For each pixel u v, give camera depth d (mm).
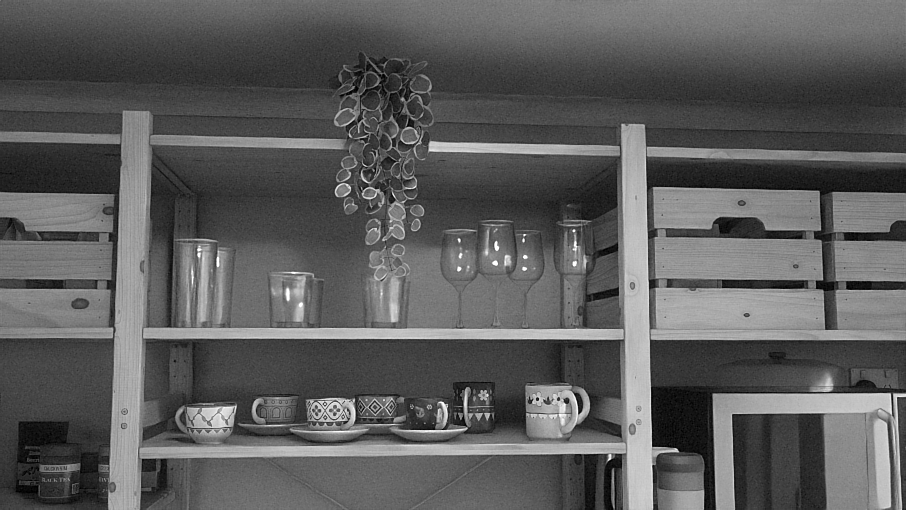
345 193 1505
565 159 1655
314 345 2044
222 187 1934
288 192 1993
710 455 1693
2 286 1605
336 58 1839
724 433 1676
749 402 1687
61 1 1543
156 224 2035
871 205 1687
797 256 1654
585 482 2077
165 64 1878
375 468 2032
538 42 1744
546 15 1606
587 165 1707
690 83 2007
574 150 1618
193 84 2017
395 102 1533
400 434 1581
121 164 1533
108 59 1846
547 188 1943
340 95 1566
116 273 1516
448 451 1544
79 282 1602
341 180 1518
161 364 2006
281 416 1709
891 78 1970
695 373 2128
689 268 1628
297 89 2041
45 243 1532
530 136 2143
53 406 1975
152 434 1990
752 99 2133
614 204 2148
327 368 2042
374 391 2048
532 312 2103
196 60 1852
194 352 2016
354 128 1535
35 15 1607
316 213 2074
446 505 2040
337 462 2025
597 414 1812
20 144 1539
